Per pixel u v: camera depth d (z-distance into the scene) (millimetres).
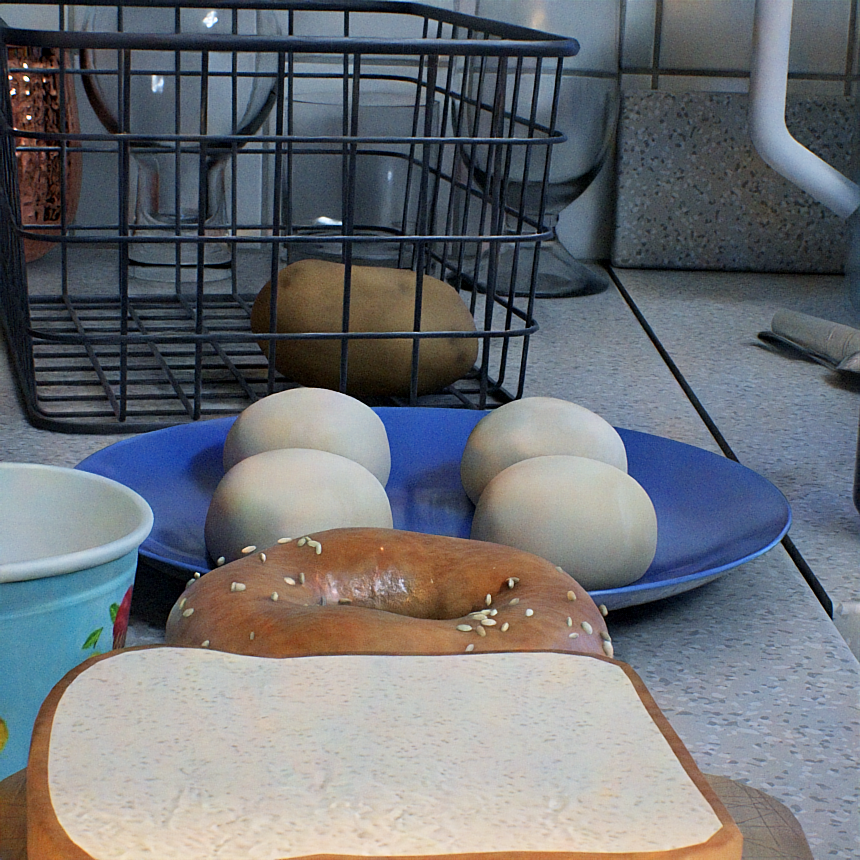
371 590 516
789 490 794
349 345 873
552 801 367
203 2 1086
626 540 635
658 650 619
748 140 1246
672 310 1139
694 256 1261
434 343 877
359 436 712
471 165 984
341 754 384
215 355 978
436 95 1257
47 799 360
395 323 871
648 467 755
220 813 357
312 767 377
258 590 487
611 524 632
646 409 914
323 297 872
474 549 522
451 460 776
